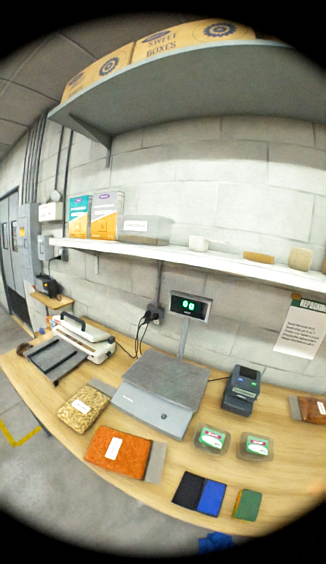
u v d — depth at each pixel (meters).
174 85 0.369
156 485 0.295
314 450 0.307
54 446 0.852
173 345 0.904
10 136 1.162
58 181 1.049
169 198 0.720
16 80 0.467
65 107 0.457
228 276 0.686
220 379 0.731
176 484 0.299
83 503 0.509
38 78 0.532
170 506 0.234
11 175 1.476
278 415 0.500
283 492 0.209
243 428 0.472
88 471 0.739
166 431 0.448
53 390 0.572
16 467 0.582
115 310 1.046
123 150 0.756
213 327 0.771
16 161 1.366
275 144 0.452
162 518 0.477
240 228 0.616
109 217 0.716
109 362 0.799
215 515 0.193
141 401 0.534
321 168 0.394
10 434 0.804
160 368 0.667
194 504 0.236
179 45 0.222
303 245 0.511
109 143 0.772
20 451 0.711
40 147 1.031
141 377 0.609
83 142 0.862
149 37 0.237
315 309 0.530
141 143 0.702
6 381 1.280
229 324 0.730
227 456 0.375
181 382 0.597
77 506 0.478
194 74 0.305
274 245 0.568
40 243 1.131
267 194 0.530
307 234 0.494
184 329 0.700
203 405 0.590
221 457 0.375
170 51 0.229
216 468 0.340
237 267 0.423
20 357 0.697
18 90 0.574
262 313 0.648
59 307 1.114
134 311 0.973
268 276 0.389
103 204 0.715
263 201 0.545
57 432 0.407
